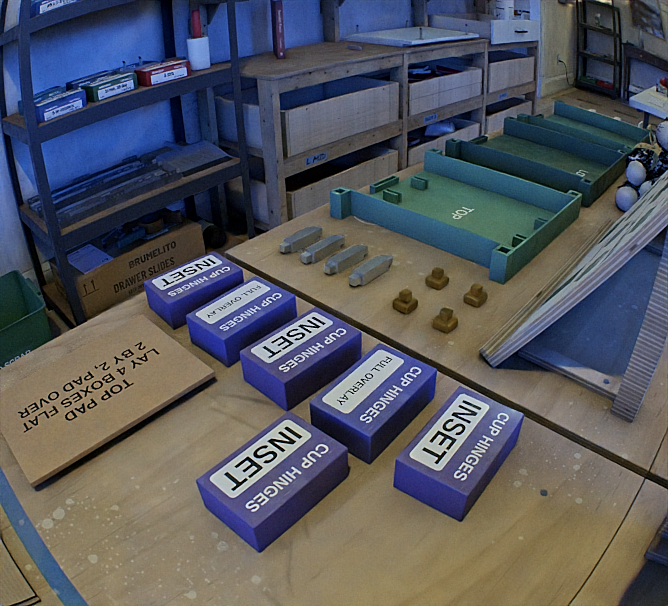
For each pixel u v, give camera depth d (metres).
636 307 0.666
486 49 3.087
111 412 0.522
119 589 0.371
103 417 0.516
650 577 0.330
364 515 0.440
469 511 0.436
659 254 0.780
